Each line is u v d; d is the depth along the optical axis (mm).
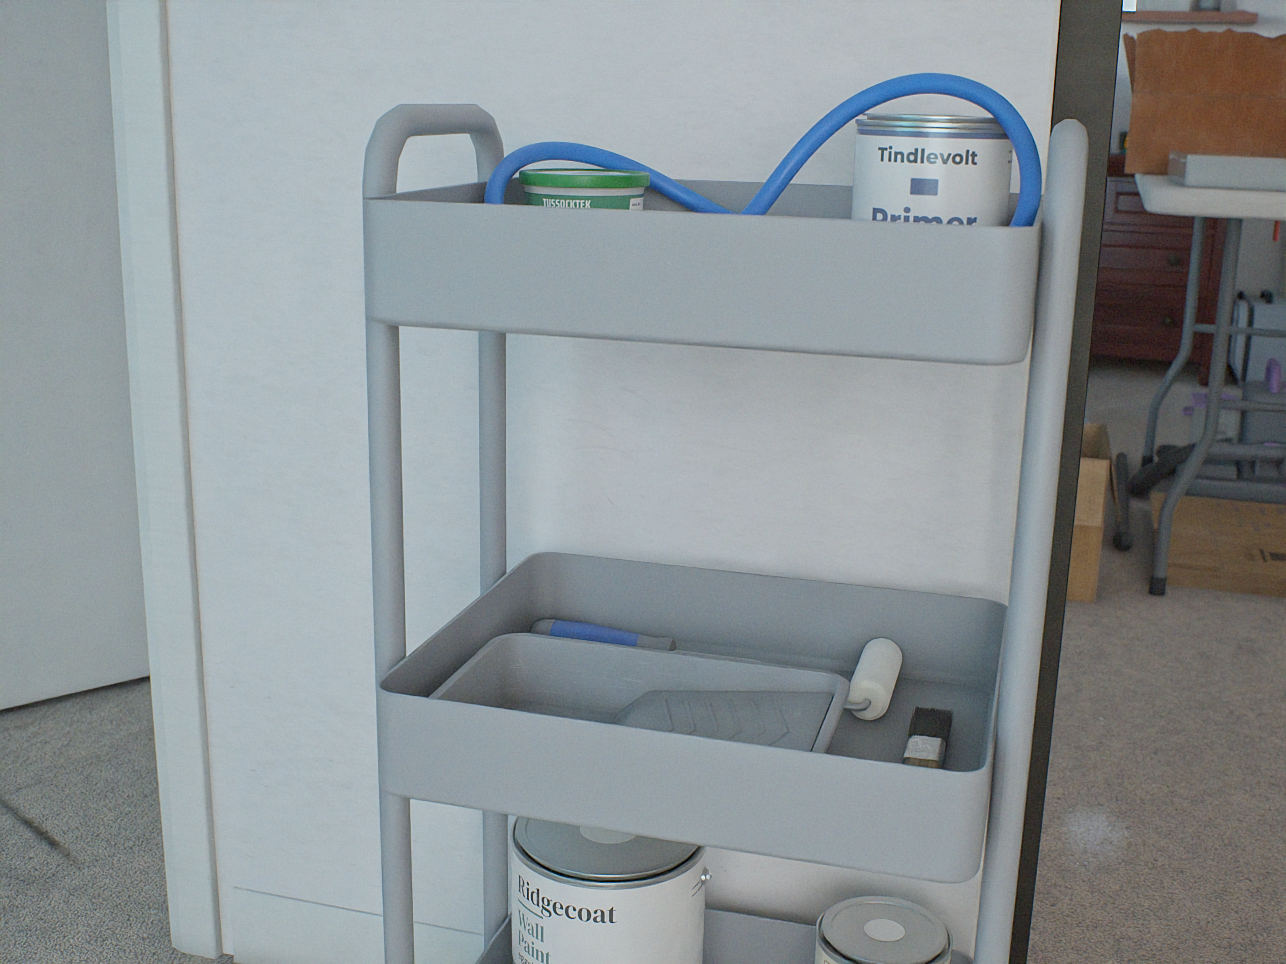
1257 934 1568
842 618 1172
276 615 1380
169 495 1366
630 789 903
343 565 1346
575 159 1093
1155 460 3680
